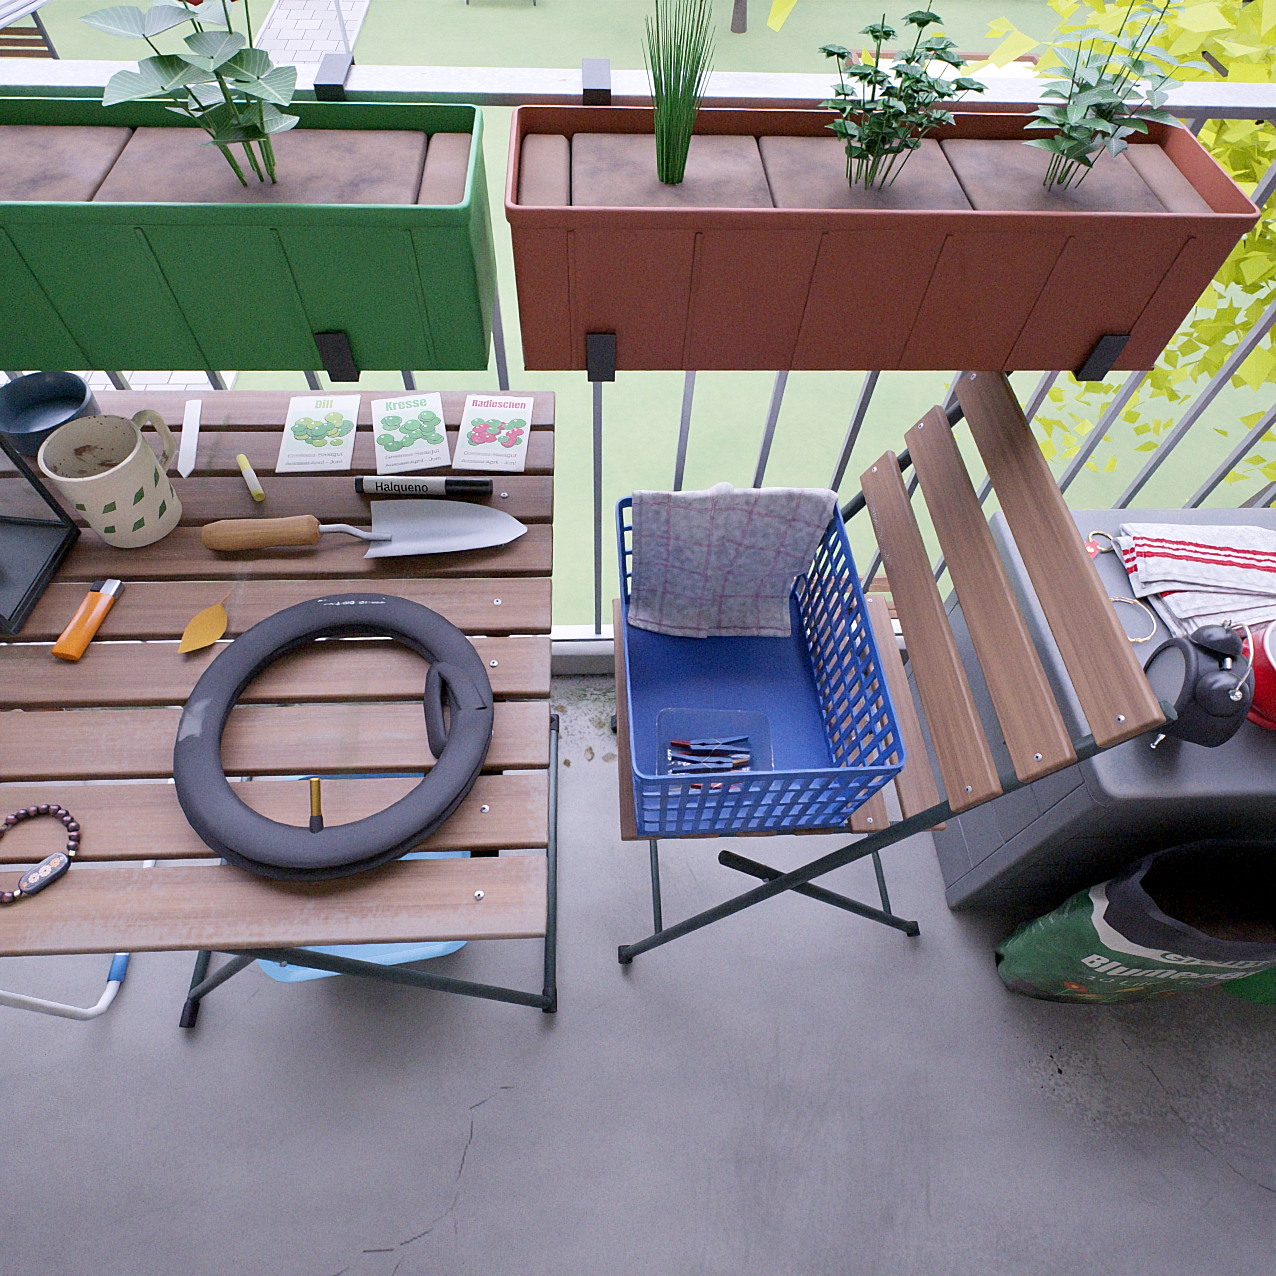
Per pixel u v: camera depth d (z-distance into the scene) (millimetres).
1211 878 1041
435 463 827
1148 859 909
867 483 944
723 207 641
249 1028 1169
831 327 696
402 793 629
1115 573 1060
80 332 668
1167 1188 1097
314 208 588
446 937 572
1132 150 719
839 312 684
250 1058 1148
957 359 730
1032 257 648
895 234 627
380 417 863
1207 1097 1161
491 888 591
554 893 1275
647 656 1016
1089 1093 1158
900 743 755
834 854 867
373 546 762
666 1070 1157
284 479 811
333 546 765
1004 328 704
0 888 578
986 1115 1139
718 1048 1175
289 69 557
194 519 778
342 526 749
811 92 709
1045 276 663
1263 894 1033
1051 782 998
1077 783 944
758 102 704
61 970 1204
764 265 644
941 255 641
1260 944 859
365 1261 1025
